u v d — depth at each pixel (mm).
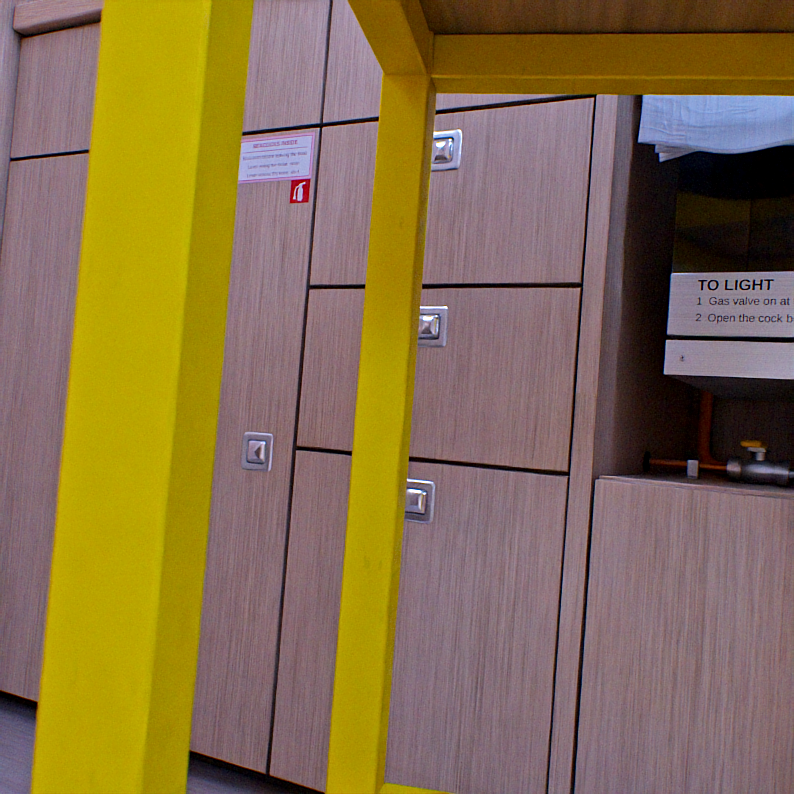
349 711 630
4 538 1127
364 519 636
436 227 866
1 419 1146
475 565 821
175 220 268
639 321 901
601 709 758
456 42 644
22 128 1167
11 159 1180
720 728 712
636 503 756
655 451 996
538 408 803
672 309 805
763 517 708
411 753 838
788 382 787
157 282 268
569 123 809
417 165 642
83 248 273
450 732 821
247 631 938
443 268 859
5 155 1172
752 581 709
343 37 934
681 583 734
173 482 268
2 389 1149
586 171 798
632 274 867
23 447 1122
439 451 847
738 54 608
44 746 266
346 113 926
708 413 1143
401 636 852
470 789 808
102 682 264
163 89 271
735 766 705
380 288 642
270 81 977
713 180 797
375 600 631
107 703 263
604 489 770
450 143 862
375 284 643
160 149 270
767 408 1290
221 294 295
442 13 618
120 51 274
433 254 865
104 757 263
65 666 266
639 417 921
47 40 1156
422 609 844
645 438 950
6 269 1162
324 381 915
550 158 815
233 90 293
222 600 957
